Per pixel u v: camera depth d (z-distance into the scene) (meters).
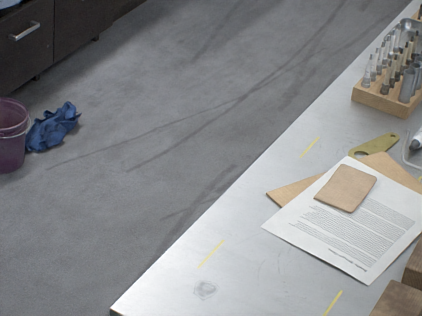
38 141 3.286
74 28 3.614
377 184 1.821
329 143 1.928
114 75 3.728
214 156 3.360
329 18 4.288
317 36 4.139
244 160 3.357
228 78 3.787
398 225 1.727
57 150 3.303
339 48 4.072
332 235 1.690
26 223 2.982
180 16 4.167
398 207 1.770
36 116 3.457
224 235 1.672
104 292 2.772
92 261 2.873
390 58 2.150
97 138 3.382
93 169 3.236
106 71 3.747
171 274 1.581
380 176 1.842
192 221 3.067
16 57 3.350
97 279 2.812
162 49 3.922
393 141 1.946
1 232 2.936
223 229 1.685
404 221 1.738
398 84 2.082
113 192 3.148
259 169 1.836
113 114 3.511
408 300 1.473
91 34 3.737
